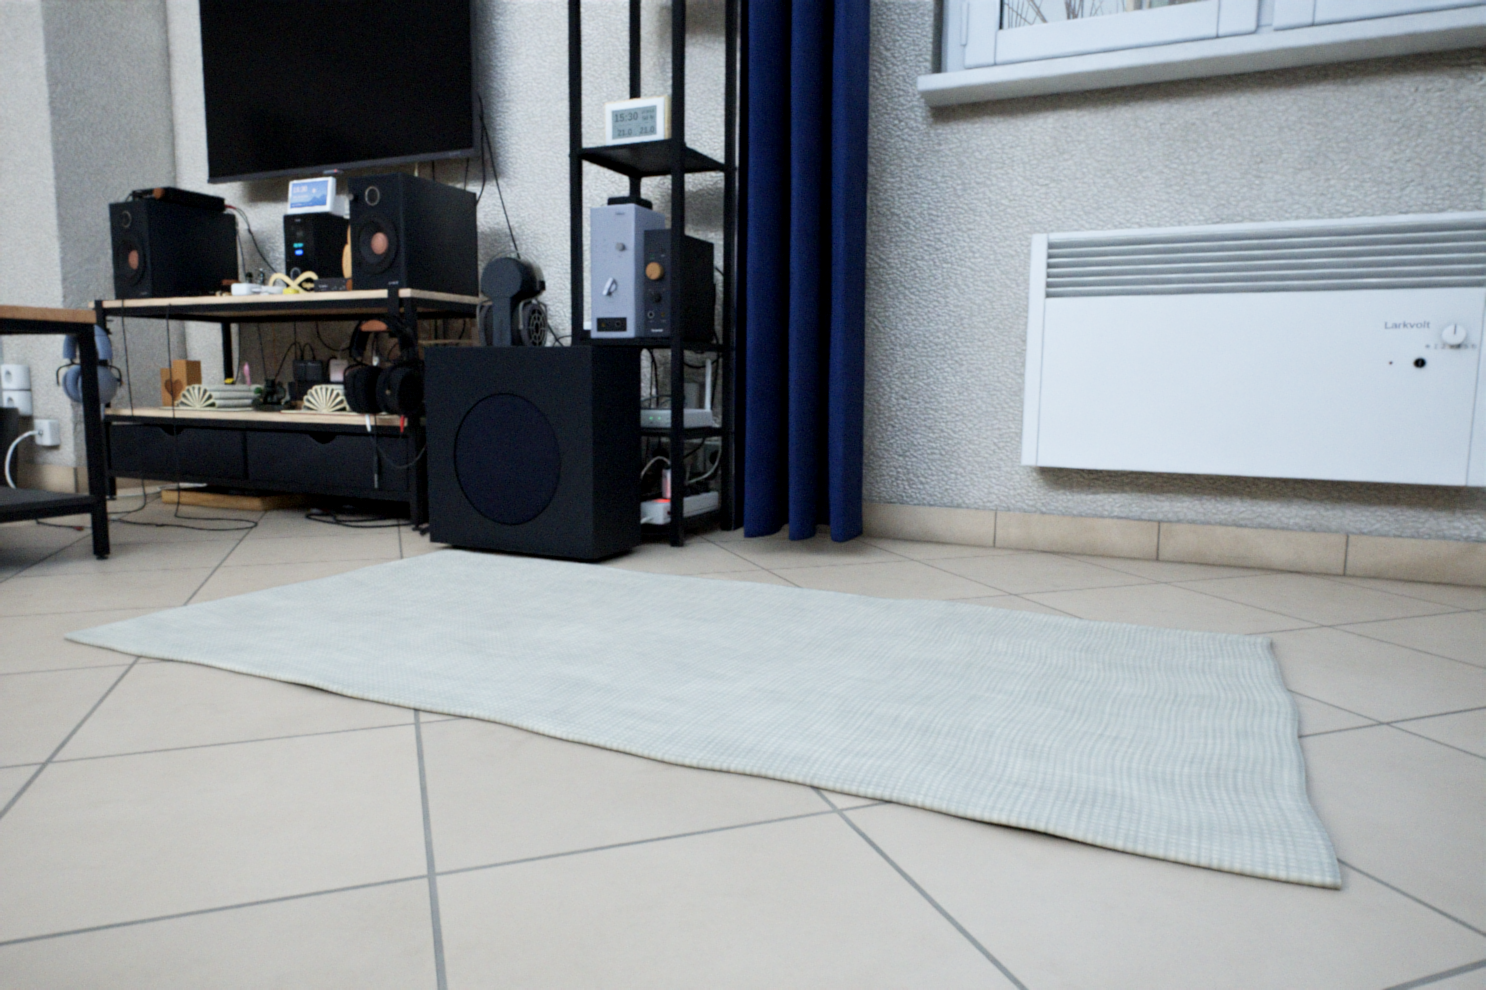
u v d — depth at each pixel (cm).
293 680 105.0
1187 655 119.2
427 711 97.6
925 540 205.3
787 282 195.9
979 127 192.5
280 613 135.3
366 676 106.0
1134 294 176.3
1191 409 172.8
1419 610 146.7
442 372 183.3
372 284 212.6
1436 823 75.0
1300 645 126.1
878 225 203.3
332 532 208.3
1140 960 56.7
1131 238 174.3
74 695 101.2
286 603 141.2
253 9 255.9
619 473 179.8
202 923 59.5
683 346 189.7
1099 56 171.6
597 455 172.6
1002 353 195.4
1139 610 144.7
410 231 210.0
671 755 85.0
